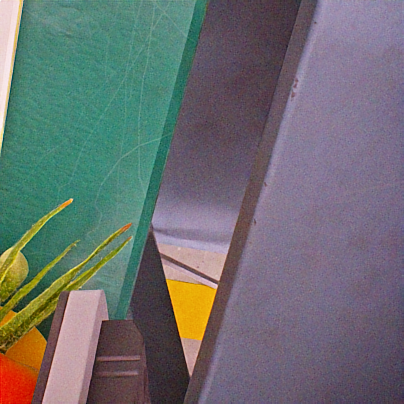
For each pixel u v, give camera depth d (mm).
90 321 175
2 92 205
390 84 499
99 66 207
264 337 544
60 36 204
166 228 941
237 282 531
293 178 512
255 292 533
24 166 213
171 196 930
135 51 207
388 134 509
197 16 206
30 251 220
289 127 501
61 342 170
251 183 532
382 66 495
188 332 1124
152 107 211
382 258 534
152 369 702
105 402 162
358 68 494
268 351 547
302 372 555
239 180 931
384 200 522
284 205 517
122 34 205
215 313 553
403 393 567
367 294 541
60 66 206
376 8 484
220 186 932
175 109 213
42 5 201
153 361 711
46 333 228
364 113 503
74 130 211
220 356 545
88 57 206
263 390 556
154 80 209
